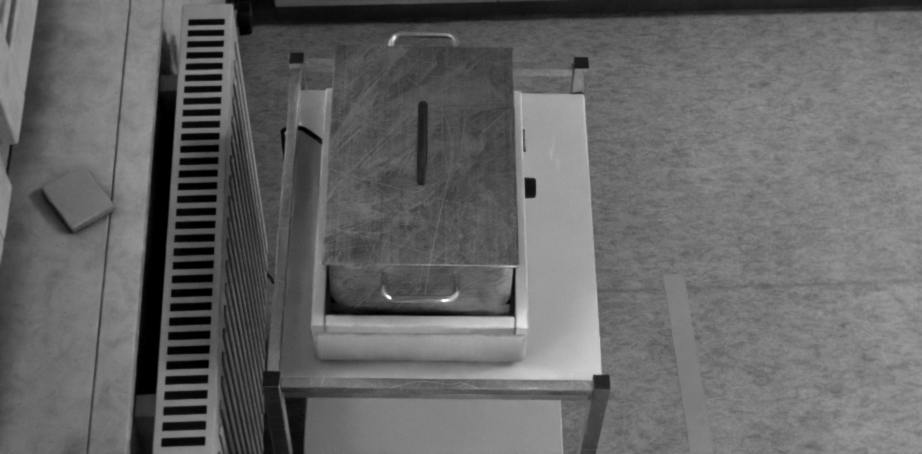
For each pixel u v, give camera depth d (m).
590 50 3.026
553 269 1.838
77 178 1.660
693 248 2.759
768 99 2.965
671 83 2.982
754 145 2.899
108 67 1.768
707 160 2.875
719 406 2.574
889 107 2.961
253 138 2.878
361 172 1.675
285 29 3.038
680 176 2.852
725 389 2.593
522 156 1.820
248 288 2.149
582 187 1.910
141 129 1.716
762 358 2.630
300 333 1.778
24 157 1.690
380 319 1.684
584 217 1.883
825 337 2.658
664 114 2.937
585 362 1.765
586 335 1.786
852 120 2.940
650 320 2.669
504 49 1.783
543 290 1.820
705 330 2.660
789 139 2.909
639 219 2.793
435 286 1.647
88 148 1.699
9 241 1.625
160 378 1.730
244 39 3.020
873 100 2.971
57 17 1.810
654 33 3.057
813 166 2.874
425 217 1.642
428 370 1.754
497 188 1.667
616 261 2.738
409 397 1.747
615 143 2.893
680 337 2.649
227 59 2.005
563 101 1.989
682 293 2.702
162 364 1.740
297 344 1.769
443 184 1.668
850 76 3.005
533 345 1.776
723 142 2.901
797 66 3.016
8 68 1.609
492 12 3.065
